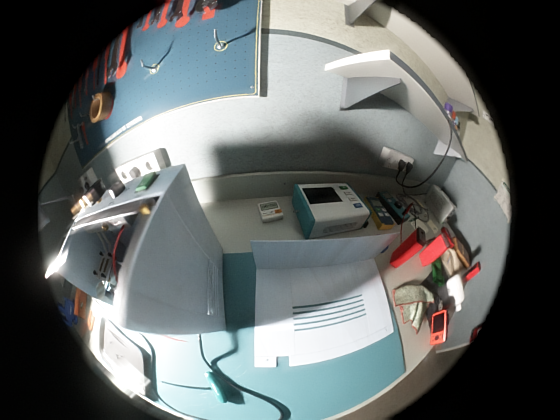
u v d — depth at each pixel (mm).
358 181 493
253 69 206
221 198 476
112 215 82
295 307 243
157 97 187
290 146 397
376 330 173
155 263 80
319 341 182
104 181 290
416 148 390
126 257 56
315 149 411
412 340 110
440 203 404
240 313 229
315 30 113
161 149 318
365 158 444
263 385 109
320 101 293
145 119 217
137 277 54
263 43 154
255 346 177
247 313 230
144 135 261
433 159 427
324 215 326
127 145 253
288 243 222
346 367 124
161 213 101
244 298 254
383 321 185
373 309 215
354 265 307
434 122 164
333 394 74
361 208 350
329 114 323
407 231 388
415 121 288
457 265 182
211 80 207
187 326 89
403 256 251
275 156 417
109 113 122
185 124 288
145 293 56
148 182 118
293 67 216
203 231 213
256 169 443
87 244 91
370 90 178
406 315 173
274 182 458
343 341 174
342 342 172
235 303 244
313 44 154
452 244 265
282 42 154
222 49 144
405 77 72
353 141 391
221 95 245
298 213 411
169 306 78
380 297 233
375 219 416
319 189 405
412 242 227
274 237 379
